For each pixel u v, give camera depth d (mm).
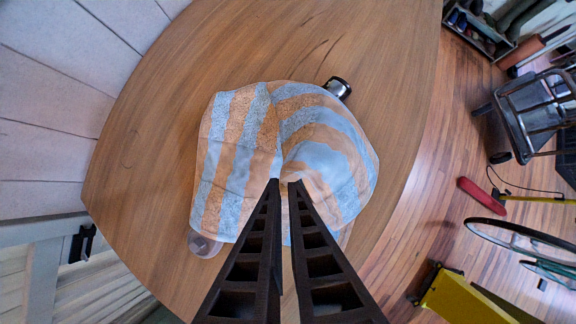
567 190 768
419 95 195
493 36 948
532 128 664
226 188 153
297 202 70
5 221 106
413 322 820
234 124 159
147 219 198
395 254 934
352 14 220
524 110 578
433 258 895
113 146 221
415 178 992
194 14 248
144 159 210
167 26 252
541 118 662
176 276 184
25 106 102
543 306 629
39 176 142
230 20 234
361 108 197
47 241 172
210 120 161
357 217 182
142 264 189
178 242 190
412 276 893
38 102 116
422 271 890
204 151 168
